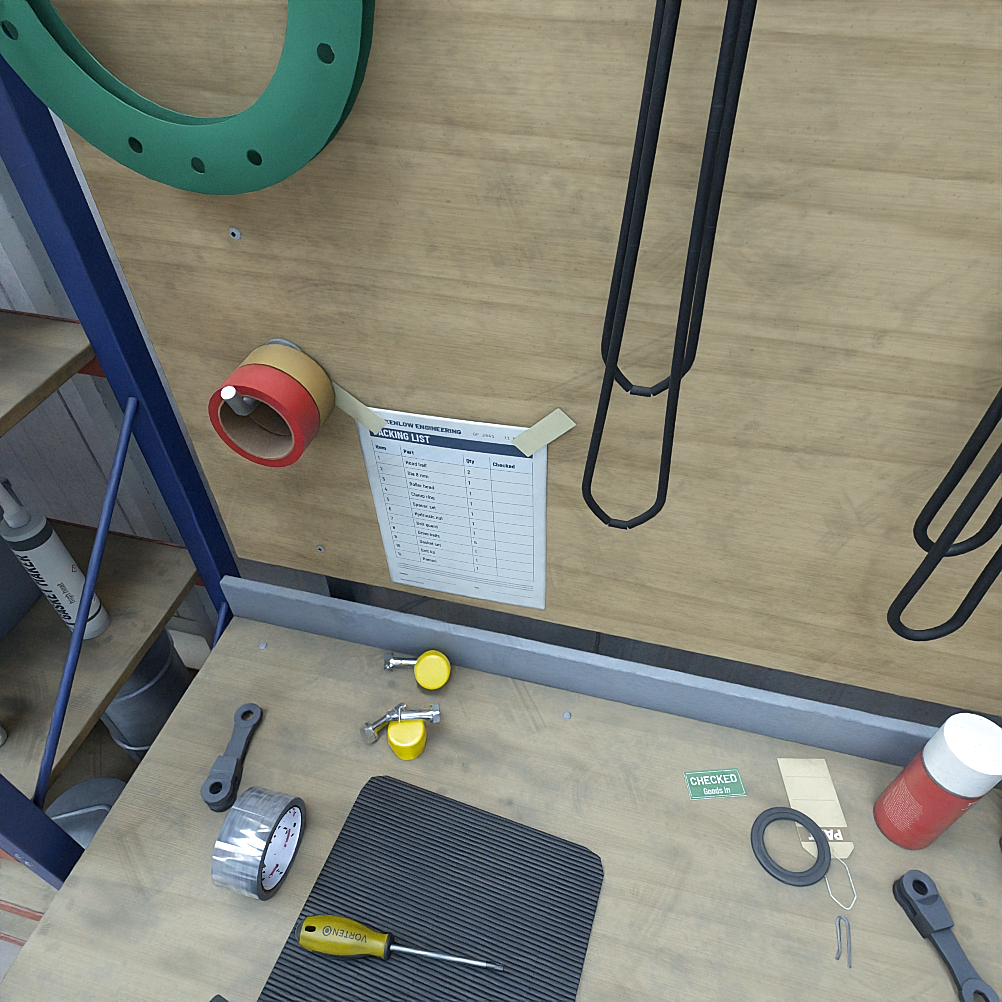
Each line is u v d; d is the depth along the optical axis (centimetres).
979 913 80.6
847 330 57.0
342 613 101.3
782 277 55.4
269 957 77.9
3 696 94.9
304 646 105.8
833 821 87.4
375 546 92.2
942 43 43.5
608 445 71.1
